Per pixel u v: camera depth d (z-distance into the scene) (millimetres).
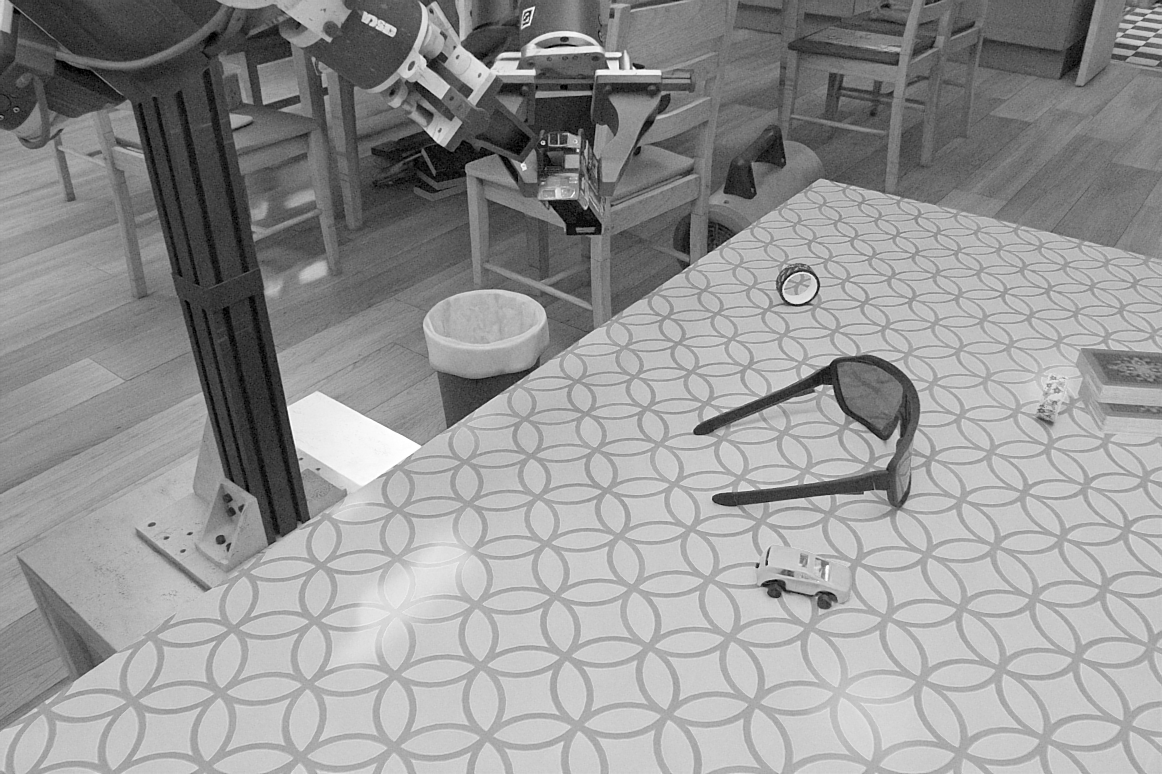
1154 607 599
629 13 1761
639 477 721
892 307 946
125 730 529
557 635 589
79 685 555
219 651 578
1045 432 764
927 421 779
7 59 474
